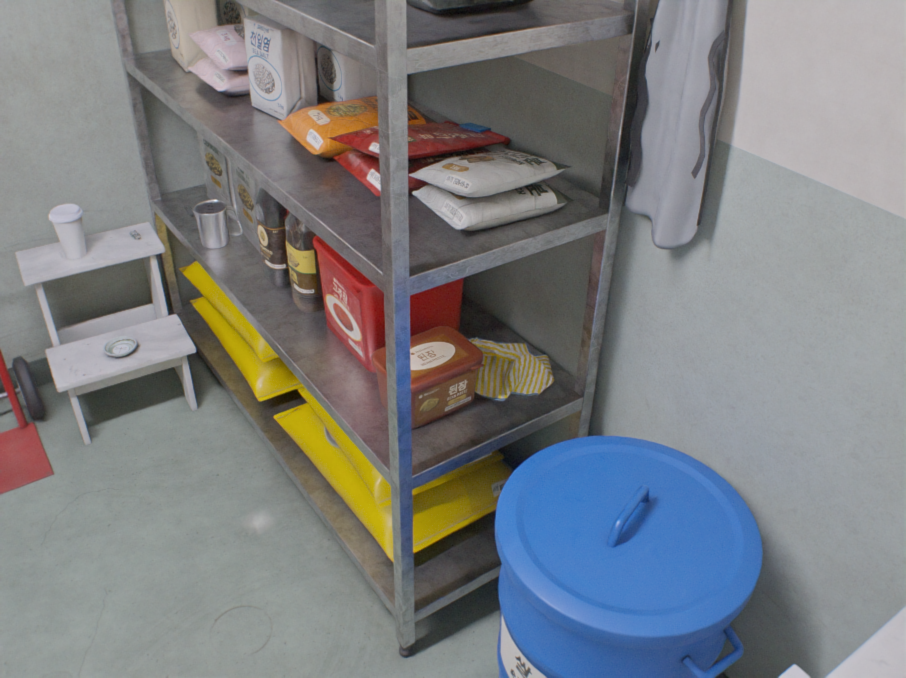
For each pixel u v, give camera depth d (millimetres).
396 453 1505
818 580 1440
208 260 2223
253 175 1678
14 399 2410
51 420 2523
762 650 1621
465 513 1975
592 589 1311
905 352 1165
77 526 2173
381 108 1148
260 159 1691
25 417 2531
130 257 2387
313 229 1501
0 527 2160
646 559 1357
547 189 1494
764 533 1517
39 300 2329
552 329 1876
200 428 2512
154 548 2121
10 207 2343
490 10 1300
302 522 2210
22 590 1995
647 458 1567
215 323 2565
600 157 1566
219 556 2106
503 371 1819
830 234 1208
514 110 1737
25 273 2284
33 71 2204
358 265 1386
